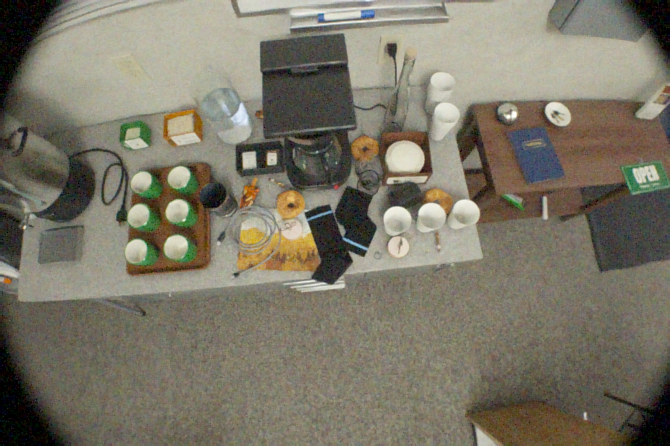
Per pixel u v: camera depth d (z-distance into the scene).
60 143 1.024
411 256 0.910
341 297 1.766
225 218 0.944
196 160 0.997
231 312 1.745
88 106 0.965
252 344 1.699
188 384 1.639
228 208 0.912
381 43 0.888
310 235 0.925
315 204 0.954
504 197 1.679
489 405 1.604
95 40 0.729
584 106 1.182
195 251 0.882
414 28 0.849
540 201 1.705
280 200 0.925
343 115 0.667
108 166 0.979
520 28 0.863
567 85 1.142
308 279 1.002
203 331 1.717
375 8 0.769
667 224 1.865
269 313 1.744
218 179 0.978
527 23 0.845
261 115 1.019
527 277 1.789
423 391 1.630
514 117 1.120
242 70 0.935
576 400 1.596
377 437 1.569
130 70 0.850
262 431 1.577
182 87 0.966
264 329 1.721
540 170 1.085
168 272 0.878
